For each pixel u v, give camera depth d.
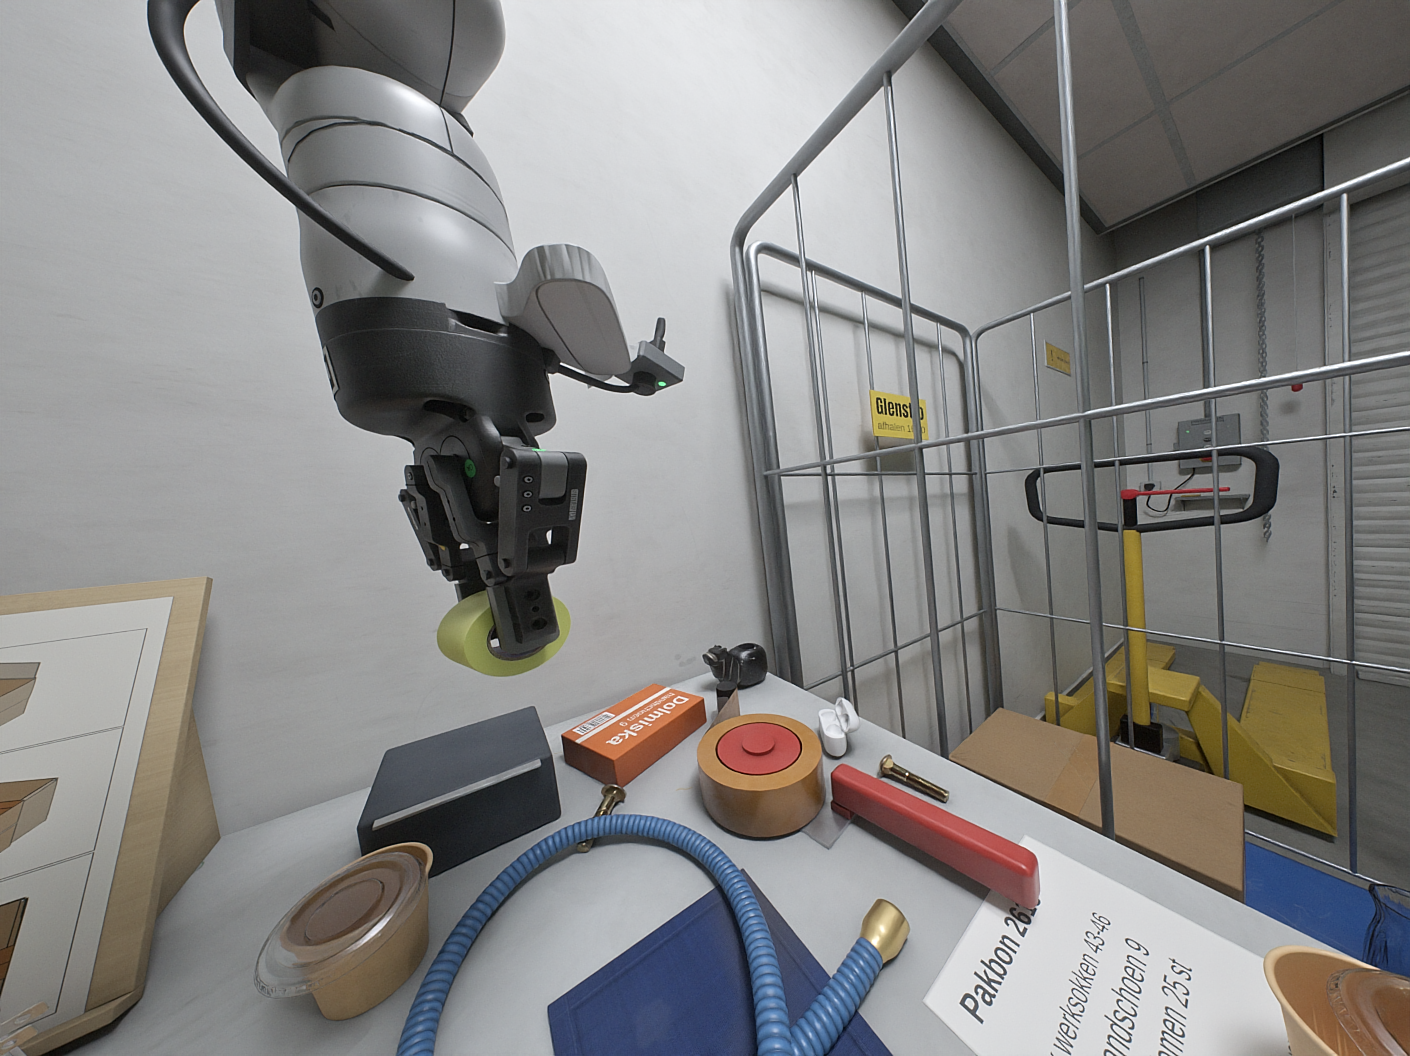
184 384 0.335
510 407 0.147
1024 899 0.220
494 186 0.160
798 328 0.745
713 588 0.632
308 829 0.332
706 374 0.629
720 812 0.301
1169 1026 0.177
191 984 0.220
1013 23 0.991
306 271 0.132
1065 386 1.579
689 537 0.608
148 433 0.325
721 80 0.652
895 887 0.249
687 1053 0.177
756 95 0.694
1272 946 0.205
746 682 0.530
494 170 0.467
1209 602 1.928
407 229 0.130
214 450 0.344
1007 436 1.265
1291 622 1.740
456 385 0.136
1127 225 1.985
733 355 0.659
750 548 0.675
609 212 0.544
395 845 0.247
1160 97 1.206
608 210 0.543
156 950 0.240
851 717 0.378
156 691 0.274
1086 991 0.191
